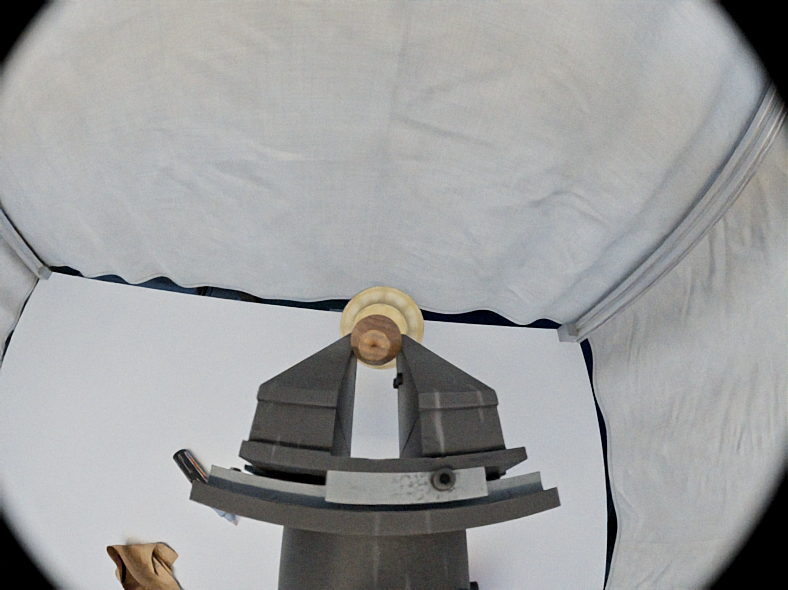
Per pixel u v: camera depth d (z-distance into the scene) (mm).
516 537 235
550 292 358
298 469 58
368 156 222
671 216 217
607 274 331
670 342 237
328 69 154
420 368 99
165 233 285
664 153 151
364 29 129
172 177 221
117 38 82
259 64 140
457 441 66
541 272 344
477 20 122
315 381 81
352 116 189
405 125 201
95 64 89
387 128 201
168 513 192
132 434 236
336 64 151
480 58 147
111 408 243
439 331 410
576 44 111
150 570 122
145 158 193
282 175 226
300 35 127
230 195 242
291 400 72
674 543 102
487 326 428
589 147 187
